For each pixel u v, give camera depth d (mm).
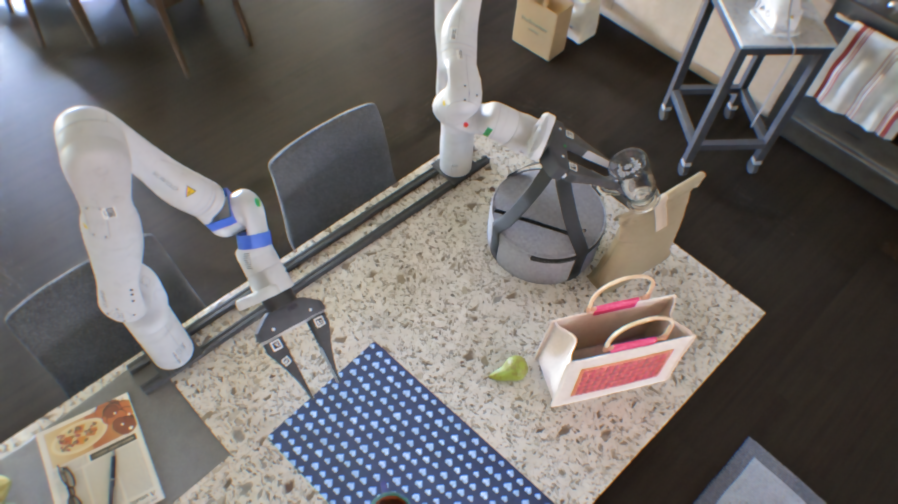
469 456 1462
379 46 3607
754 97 3336
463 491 1420
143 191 2980
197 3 3746
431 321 1648
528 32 3570
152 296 1318
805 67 2985
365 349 1596
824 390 2583
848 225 3053
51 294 1556
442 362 1587
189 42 3557
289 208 1918
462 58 1214
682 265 1777
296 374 1262
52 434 1442
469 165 1866
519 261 1660
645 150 3261
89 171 926
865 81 2754
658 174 3176
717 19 3245
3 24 3574
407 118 3310
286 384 1539
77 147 912
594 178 1319
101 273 1161
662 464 2392
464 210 1848
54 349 1624
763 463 2406
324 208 2046
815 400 2558
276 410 1503
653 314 1539
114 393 1506
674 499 2325
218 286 2723
